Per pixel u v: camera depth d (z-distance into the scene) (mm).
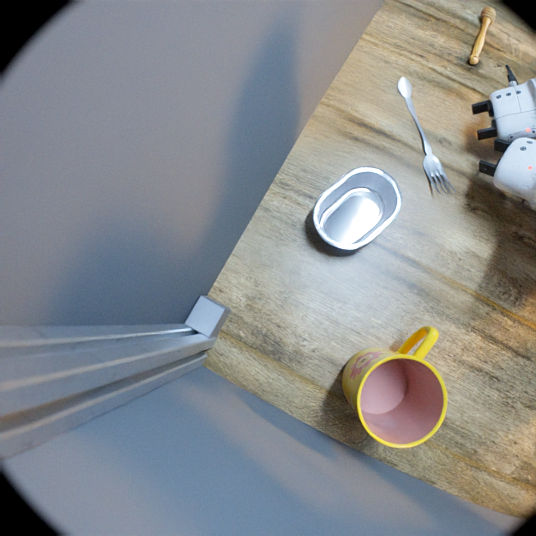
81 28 88
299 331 382
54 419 120
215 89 185
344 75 441
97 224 150
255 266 396
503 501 341
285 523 156
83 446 133
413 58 445
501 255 393
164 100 149
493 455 352
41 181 107
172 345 242
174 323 329
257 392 371
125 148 142
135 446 157
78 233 140
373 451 357
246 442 235
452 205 405
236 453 210
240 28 172
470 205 405
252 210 393
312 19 257
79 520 92
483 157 416
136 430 172
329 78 413
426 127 425
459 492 346
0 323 117
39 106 91
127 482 127
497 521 297
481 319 380
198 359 341
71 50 90
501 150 355
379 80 439
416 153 418
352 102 433
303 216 406
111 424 164
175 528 116
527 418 358
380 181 384
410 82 438
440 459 354
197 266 310
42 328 139
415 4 466
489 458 351
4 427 94
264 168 354
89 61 99
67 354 131
